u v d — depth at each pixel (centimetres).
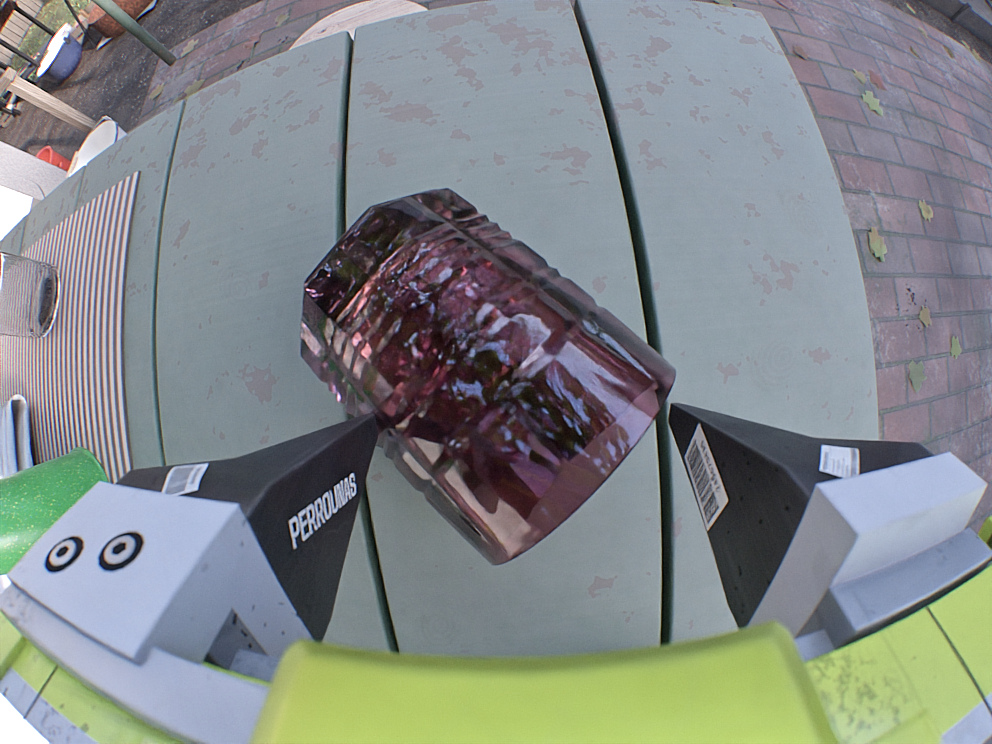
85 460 18.0
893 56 83.1
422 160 17.7
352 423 10.0
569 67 17.3
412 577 17.3
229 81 18.9
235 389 18.2
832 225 16.1
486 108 17.5
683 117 16.8
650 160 16.9
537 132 17.3
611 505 16.8
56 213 20.3
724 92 16.7
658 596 16.5
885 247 84.2
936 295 82.7
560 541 16.9
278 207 18.2
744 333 16.5
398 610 17.4
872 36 83.9
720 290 16.6
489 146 17.5
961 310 81.4
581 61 17.2
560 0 17.4
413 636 17.3
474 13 17.7
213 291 18.4
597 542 16.8
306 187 18.1
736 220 16.6
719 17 16.7
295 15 100.1
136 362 18.9
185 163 18.9
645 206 16.9
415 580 17.3
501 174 17.4
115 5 62.3
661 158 16.9
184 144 19.0
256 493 5.6
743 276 16.5
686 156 16.8
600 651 16.6
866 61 84.6
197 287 18.5
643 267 17.3
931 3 75.6
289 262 18.1
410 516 17.4
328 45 18.3
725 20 16.7
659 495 16.8
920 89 82.1
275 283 18.1
